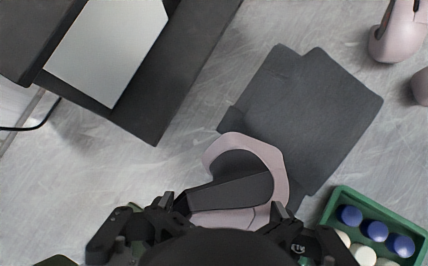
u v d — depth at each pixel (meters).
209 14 0.574
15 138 0.571
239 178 0.251
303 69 0.558
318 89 0.550
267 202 0.252
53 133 0.569
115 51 0.451
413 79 0.538
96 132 0.566
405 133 0.539
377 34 0.550
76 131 0.568
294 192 0.516
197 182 0.541
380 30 0.532
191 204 0.223
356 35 0.574
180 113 0.564
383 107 0.548
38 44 0.230
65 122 0.572
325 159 0.521
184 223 0.174
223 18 0.571
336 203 0.520
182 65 0.559
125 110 0.550
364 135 0.541
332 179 0.531
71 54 0.366
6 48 0.230
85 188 0.549
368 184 0.527
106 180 0.549
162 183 0.544
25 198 0.551
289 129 0.541
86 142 0.563
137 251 0.512
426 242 0.479
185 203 0.228
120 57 0.473
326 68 0.550
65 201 0.546
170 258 0.112
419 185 0.522
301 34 0.580
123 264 0.151
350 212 0.485
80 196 0.547
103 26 0.395
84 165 0.556
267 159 0.277
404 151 0.533
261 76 0.566
